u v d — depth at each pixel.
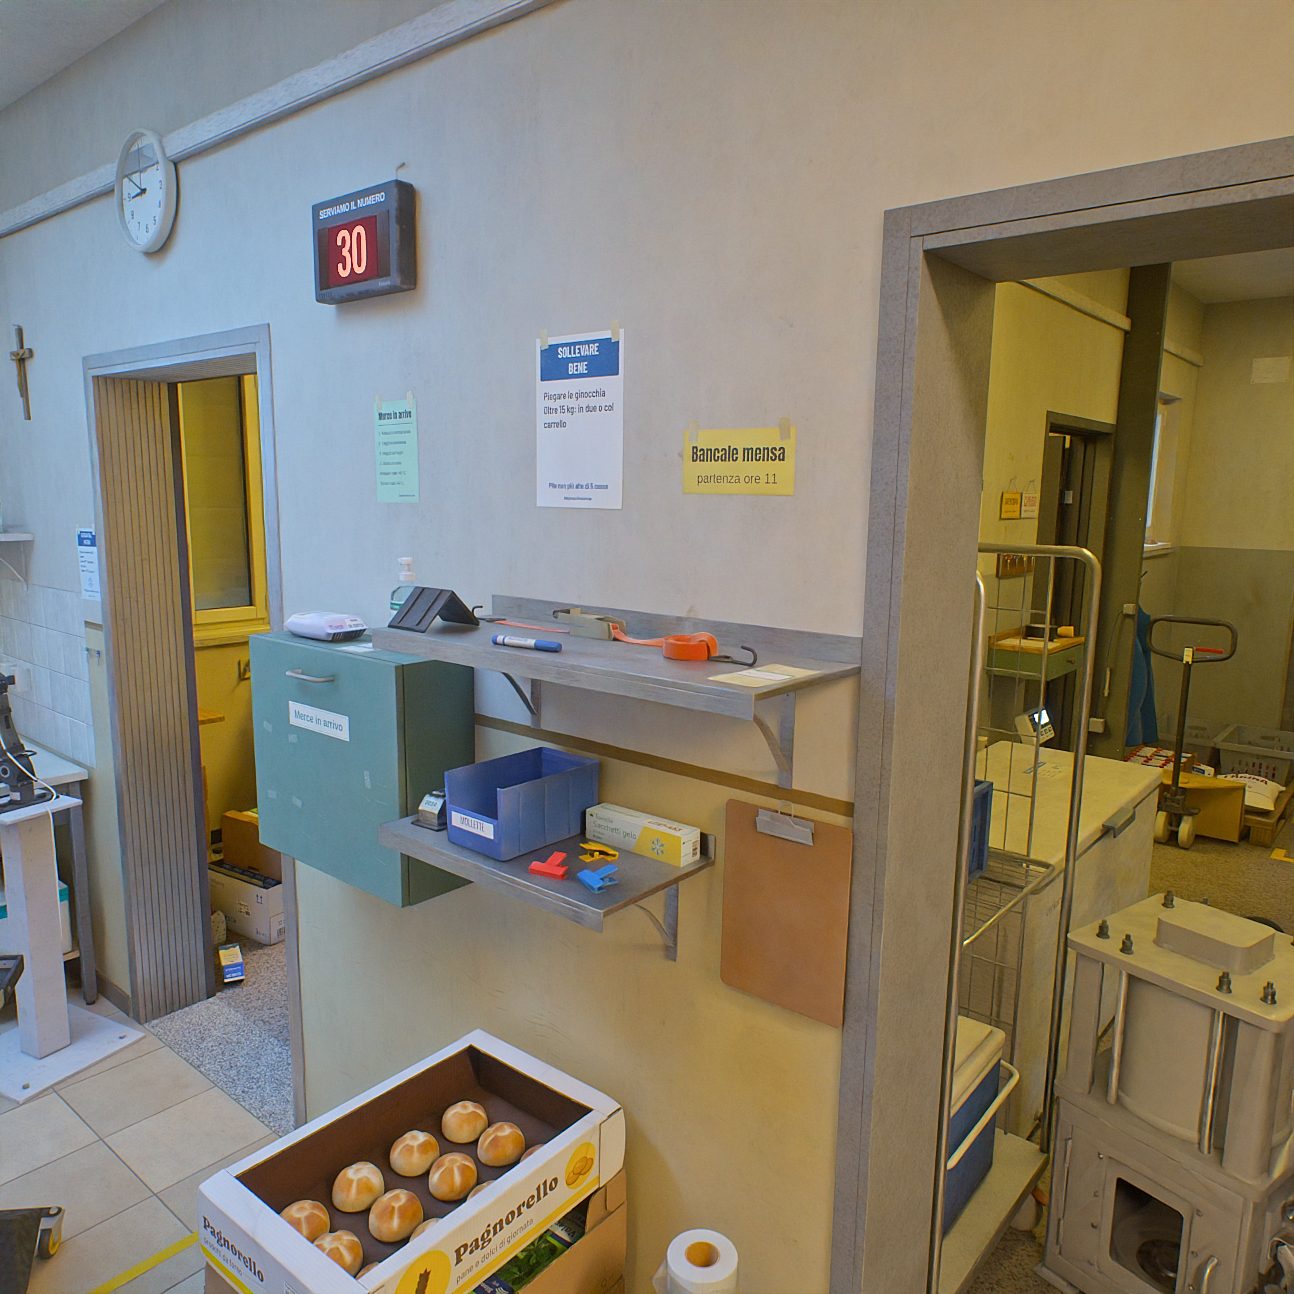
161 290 2.644
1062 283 4.153
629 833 1.665
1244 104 1.052
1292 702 6.228
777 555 1.495
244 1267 1.493
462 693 1.971
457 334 1.902
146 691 3.213
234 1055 3.163
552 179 1.698
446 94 1.844
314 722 2.044
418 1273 1.432
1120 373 4.935
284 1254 1.427
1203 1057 2.019
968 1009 2.554
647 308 1.599
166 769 3.294
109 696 3.172
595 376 1.686
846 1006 1.503
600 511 1.717
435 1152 1.795
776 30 1.394
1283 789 5.549
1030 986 2.603
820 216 1.384
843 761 1.463
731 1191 1.706
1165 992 2.057
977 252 1.298
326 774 2.038
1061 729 5.270
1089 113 1.149
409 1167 1.761
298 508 2.336
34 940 3.052
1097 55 1.137
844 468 1.405
